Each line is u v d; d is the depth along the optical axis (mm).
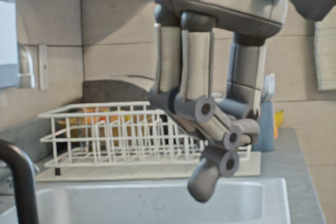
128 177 1657
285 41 2579
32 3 2085
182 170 1710
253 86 536
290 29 2575
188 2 477
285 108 2596
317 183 2602
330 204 2602
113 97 2239
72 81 2500
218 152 538
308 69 2577
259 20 503
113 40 2637
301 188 1462
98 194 1581
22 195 668
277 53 2584
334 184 2596
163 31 500
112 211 1578
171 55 504
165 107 510
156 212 1569
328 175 2596
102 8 2633
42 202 1549
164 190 1567
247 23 501
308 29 2569
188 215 1562
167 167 1770
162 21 498
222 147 521
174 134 2230
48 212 1564
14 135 1827
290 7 2569
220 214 1556
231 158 539
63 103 2380
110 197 1578
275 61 2587
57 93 2316
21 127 1882
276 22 518
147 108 2232
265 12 503
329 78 2504
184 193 1563
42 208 1547
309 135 2594
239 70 534
